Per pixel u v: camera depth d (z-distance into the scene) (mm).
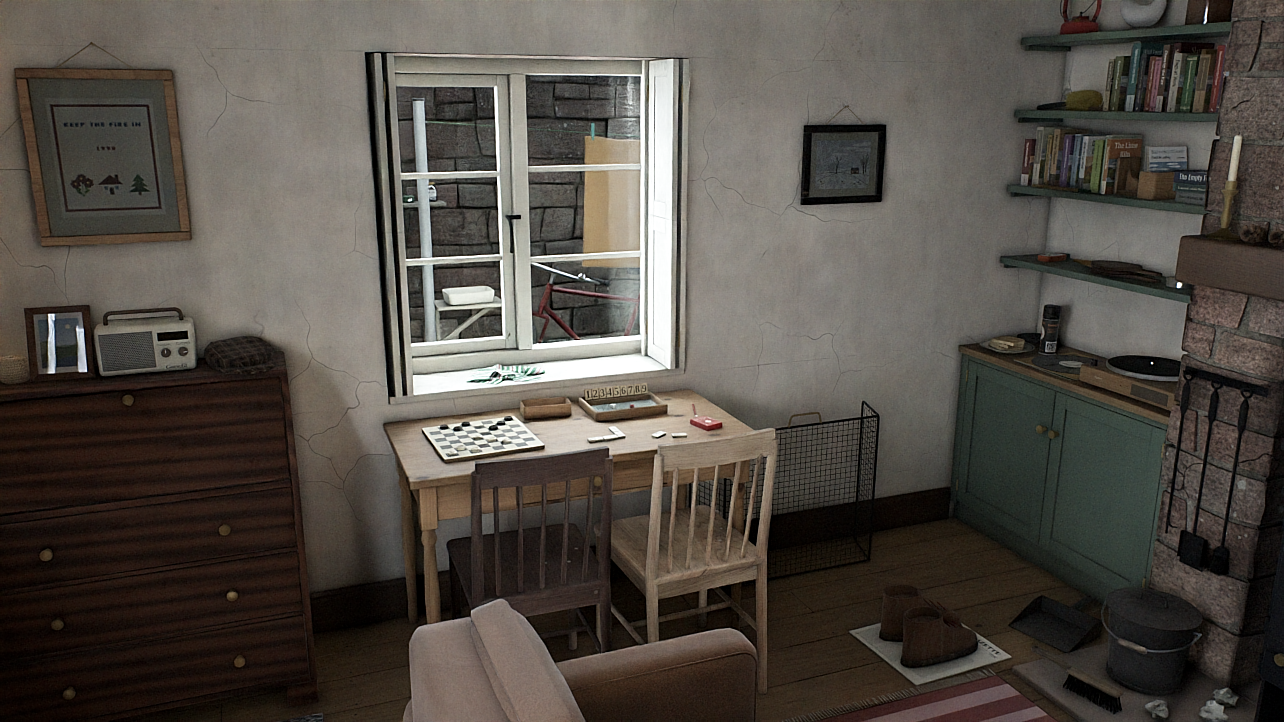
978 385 4165
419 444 3162
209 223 3035
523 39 3245
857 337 4022
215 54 2927
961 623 3525
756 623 3128
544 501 2709
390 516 3470
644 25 3383
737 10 3498
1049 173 3949
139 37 2847
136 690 2848
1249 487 2991
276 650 2973
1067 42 3779
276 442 2895
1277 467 2949
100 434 2765
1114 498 3545
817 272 3874
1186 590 3235
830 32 3647
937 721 2970
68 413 2765
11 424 2710
